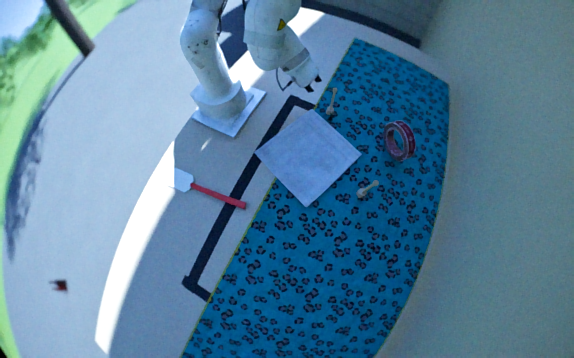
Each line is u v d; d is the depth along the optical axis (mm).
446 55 934
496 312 149
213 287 381
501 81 359
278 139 506
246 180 473
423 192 454
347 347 323
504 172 299
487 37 440
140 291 360
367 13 2009
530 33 173
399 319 341
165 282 377
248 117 529
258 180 473
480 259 274
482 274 244
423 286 423
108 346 254
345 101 553
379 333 331
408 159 487
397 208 442
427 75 612
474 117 510
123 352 261
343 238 422
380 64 618
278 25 271
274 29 274
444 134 517
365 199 452
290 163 482
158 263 394
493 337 116
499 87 370
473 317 195
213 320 349
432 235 414
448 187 556
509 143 300
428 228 420
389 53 647
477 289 234
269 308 366
